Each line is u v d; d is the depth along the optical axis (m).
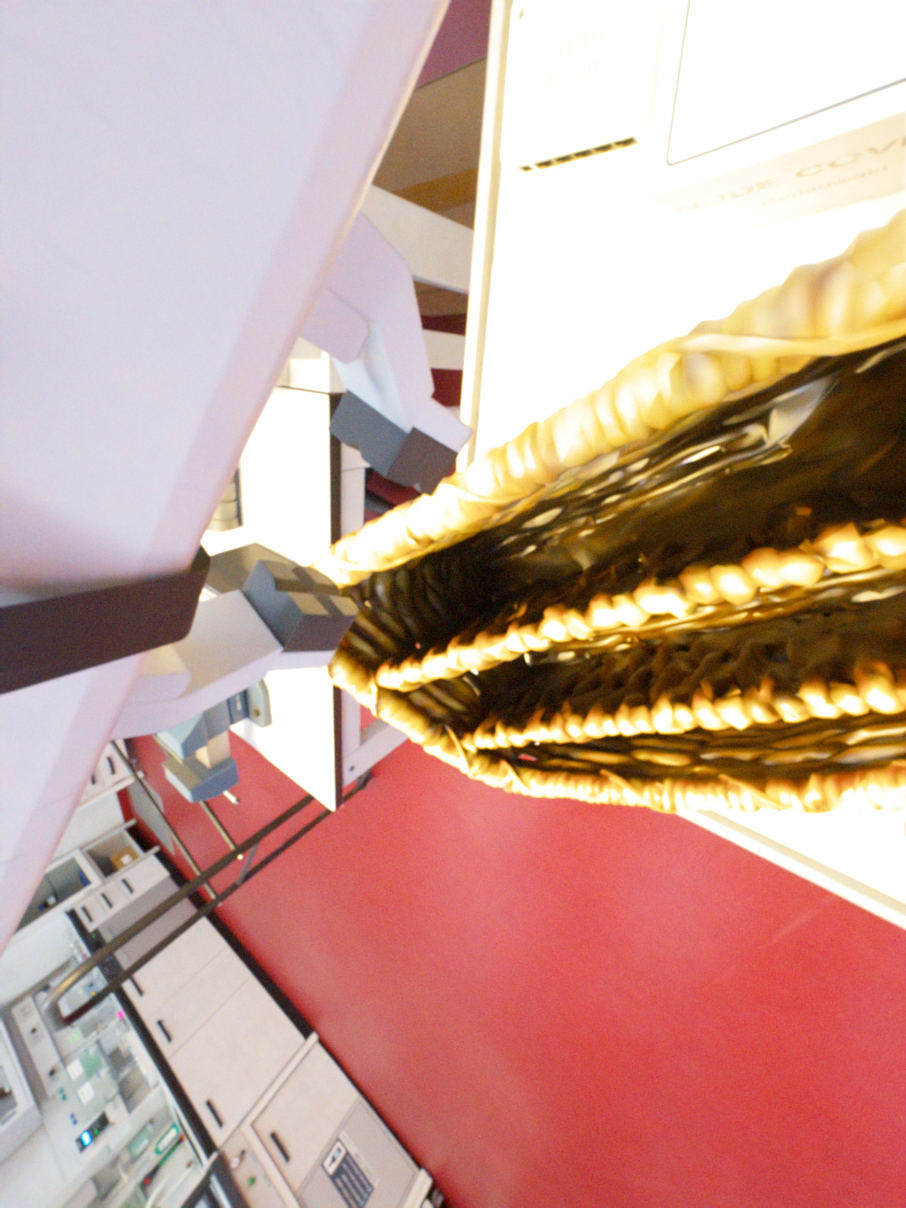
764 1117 1.577
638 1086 1.885
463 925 2.262
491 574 0.475
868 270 0.105
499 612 0.354
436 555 0.402
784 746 0.334
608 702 0.323
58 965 4.902
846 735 0.304
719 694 0.274
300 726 0.751
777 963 1.378
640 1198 2.092
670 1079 1.771
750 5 0.210
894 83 0.194
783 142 0.214
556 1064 2.163
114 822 5.553
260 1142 3.527
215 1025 4.031
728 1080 1.615
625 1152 2.059
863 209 0.281
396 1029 3.085
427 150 0.956
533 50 0.326
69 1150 3.953
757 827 0.424
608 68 0.306
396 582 0.386
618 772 0.373
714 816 0.437
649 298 0.350
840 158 0.226
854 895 0.382
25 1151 4.024
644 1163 2.006
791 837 0.409
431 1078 2.991
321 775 0.760
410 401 0.074
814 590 0.329
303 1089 3.791
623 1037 1.850
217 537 0.724
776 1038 1.458
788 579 0.182
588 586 0.299
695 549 0.257
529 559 0.453
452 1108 2.938
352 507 0.588
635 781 0.355
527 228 0.384
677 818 1.420
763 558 0.186
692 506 0.352
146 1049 3.861
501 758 0.403
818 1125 1.470
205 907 1.708
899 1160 1.359
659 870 1.514
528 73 0.331
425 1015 2.783
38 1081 4.270
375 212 0.476
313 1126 3.630
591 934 1.779
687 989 1.596
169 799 4.579
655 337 0.355
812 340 0.113
